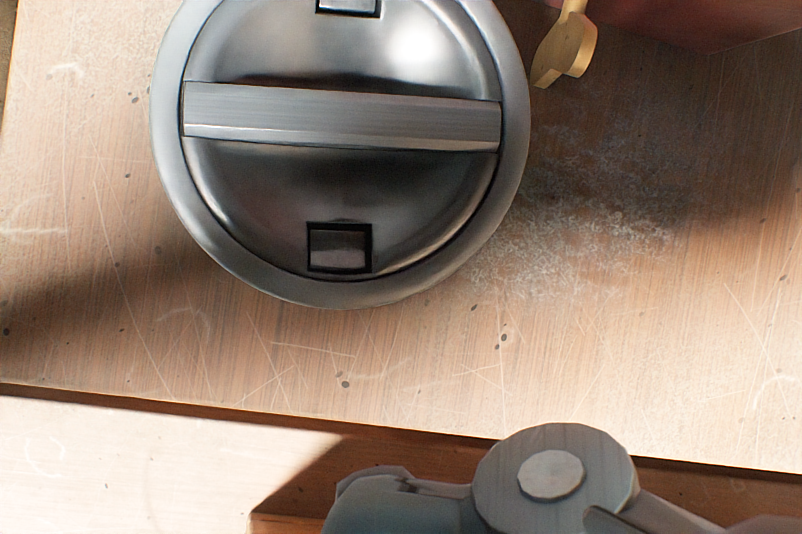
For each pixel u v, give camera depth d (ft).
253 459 1.236
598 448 0.328
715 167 0.894
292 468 1.246
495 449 0.342
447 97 0.756
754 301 0.910
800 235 0.913
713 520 1.355
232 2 0.708
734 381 0.913
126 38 0.795
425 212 0.755
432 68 0.756
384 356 0.852
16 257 0.793
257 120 0.717
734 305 0.907
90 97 0.794
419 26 0.745
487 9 0.739
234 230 0.721
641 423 0.899
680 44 0.860
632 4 0.782
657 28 0.830
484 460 0.339
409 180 0.765
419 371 0.859
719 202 0.897
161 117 0.703
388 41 0.754
